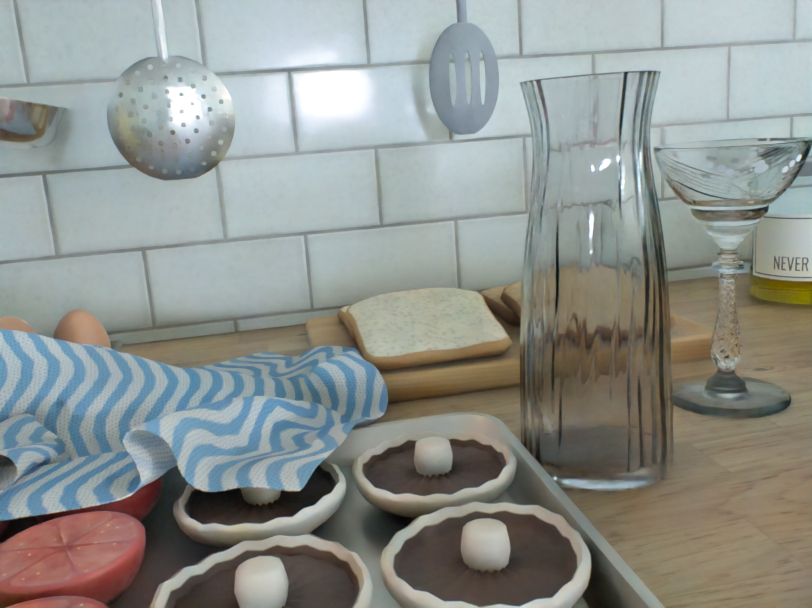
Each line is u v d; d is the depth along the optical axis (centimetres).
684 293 78.4
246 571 27.8
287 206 74.2
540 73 76.7
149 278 73.0
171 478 42.2
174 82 63.7
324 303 76.8
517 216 79.1
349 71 73.0
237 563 31.4
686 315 70.1
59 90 68.4
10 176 68.9
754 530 34.2
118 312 73.0
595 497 38.1
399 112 74.7
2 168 68.6
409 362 53.4
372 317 58.8
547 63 76.6
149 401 50.2
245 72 71.2
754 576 30.9
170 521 38.5
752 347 59.6
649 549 33.3
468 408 51.2
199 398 51.2
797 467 39.7
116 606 31.7
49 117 60.6
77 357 49.8
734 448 42.4
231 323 75.3
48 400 47.3
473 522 30.1
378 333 56.2
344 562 30.4
